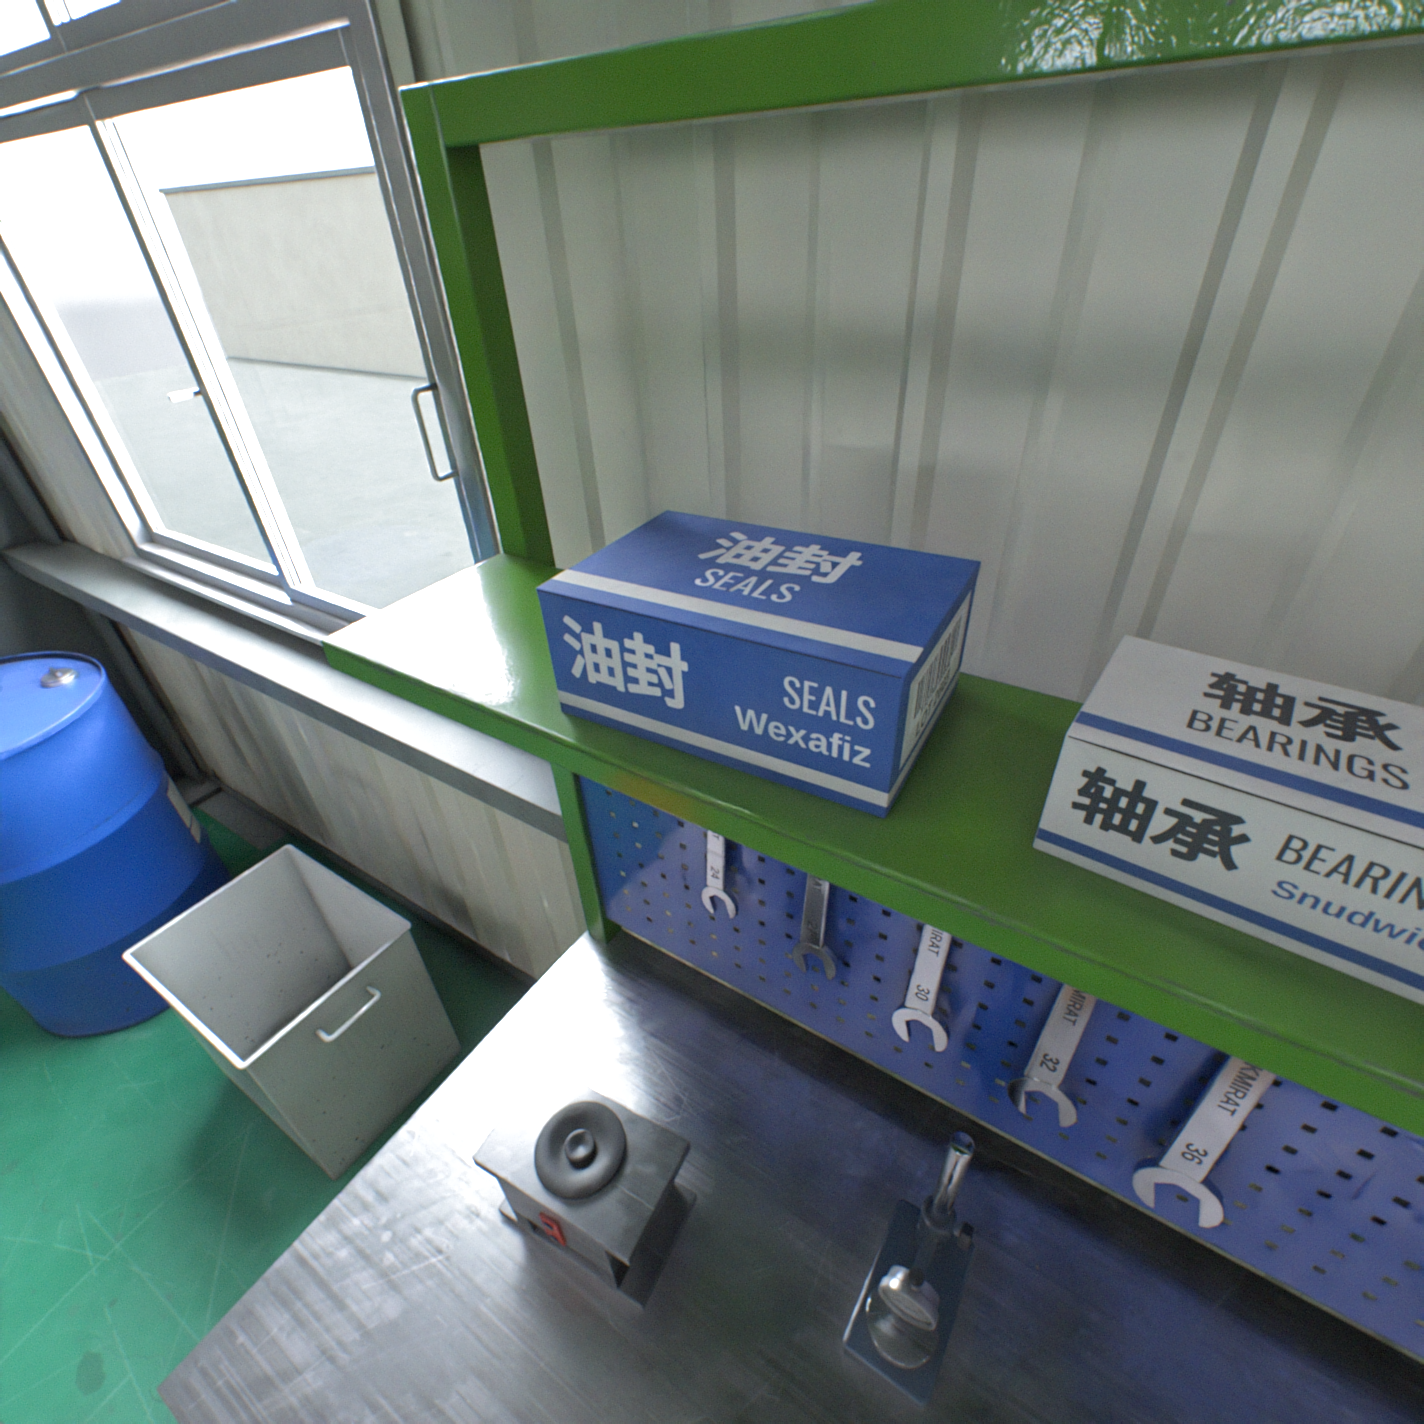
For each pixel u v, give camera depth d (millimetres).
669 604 450
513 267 865
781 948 906
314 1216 1600
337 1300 794
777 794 452
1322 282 504
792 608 438
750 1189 865
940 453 704
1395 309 491
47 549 2217
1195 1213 740
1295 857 322
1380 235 478
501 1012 1987
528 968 2038
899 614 426
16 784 1602
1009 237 587
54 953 1803
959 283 622
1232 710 369
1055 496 667
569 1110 799
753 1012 1052
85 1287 1511
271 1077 1425
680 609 443
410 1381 736
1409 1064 300
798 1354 740
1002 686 538
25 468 2160
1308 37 311
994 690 534
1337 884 317
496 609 679
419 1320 776
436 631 649
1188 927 359
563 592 470
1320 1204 645
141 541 1951
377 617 676
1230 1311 752
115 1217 1616
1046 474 662
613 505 971
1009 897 379
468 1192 876
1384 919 313
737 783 462
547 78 499
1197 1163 659
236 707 2222
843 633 410
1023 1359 729
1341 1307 695
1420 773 325
